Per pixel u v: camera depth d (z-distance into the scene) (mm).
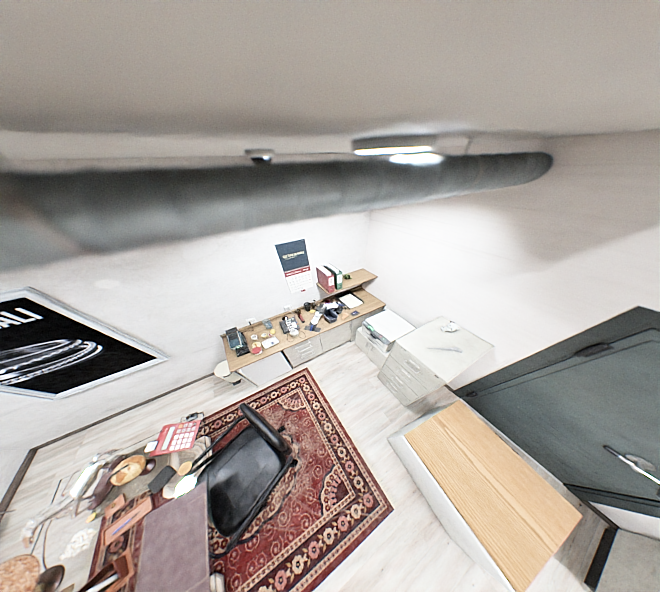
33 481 1720
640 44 111
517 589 880
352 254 2256
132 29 82
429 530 1417
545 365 1261
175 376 2195
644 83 177
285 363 2283
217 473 1390
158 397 2288
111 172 277
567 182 834
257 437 1571
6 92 139
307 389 2325
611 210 776
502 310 1322
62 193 247
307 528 1441
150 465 1297
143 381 2001
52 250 272
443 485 1167
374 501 1543
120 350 1614
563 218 892
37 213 238
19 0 66
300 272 2030
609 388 1044
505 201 1035
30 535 905
